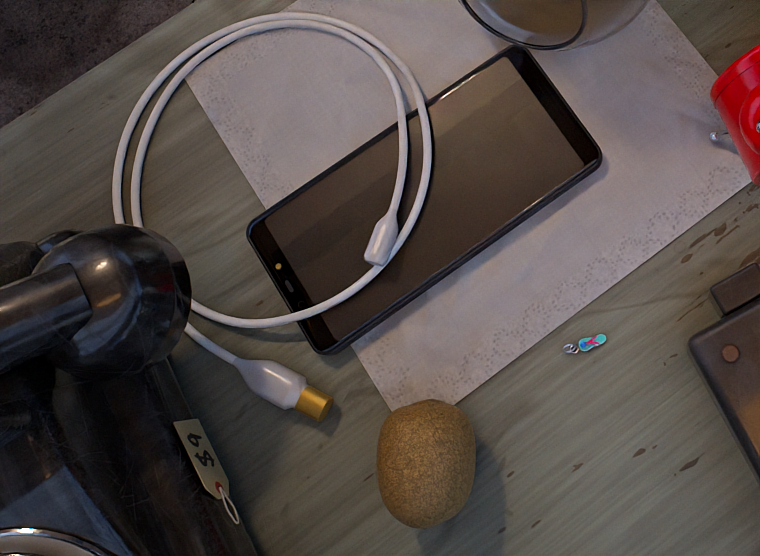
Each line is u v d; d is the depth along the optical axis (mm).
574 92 443
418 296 419
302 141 443
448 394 407
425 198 423
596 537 388
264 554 392
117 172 439
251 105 449
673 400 402
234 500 399
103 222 437
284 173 439
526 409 404
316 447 404
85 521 327
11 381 331
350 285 413
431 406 374
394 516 360
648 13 453
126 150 446
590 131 438
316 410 397
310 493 398
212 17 464
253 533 395
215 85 453
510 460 399
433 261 415
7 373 332
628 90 442
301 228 421
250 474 402
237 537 370
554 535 389
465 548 389
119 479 348
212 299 424
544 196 421
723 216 424
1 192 443
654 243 421
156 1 1316
